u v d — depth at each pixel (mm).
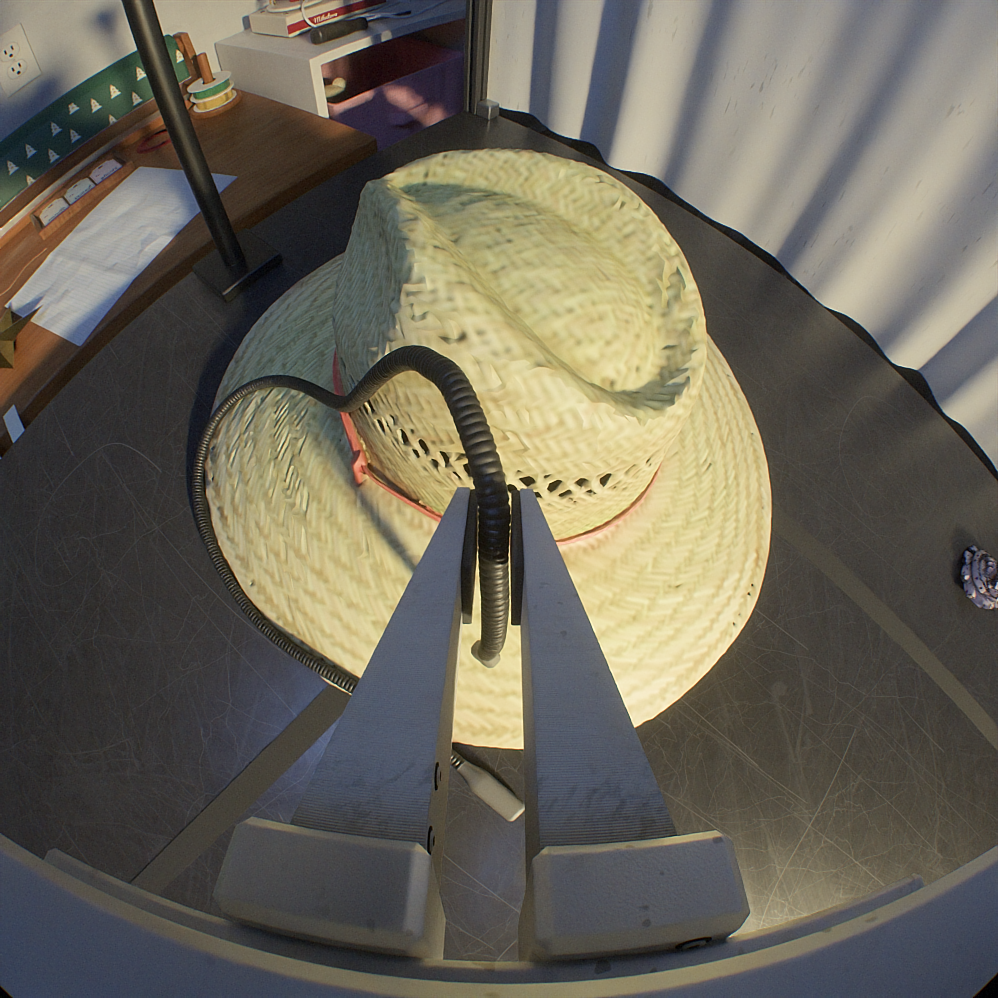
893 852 222
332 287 339
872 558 306
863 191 292
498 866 229
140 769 230
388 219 175
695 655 271
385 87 689
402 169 215
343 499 263
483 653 163
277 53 550
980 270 254
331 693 261
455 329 158
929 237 281
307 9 546
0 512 281
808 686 272
